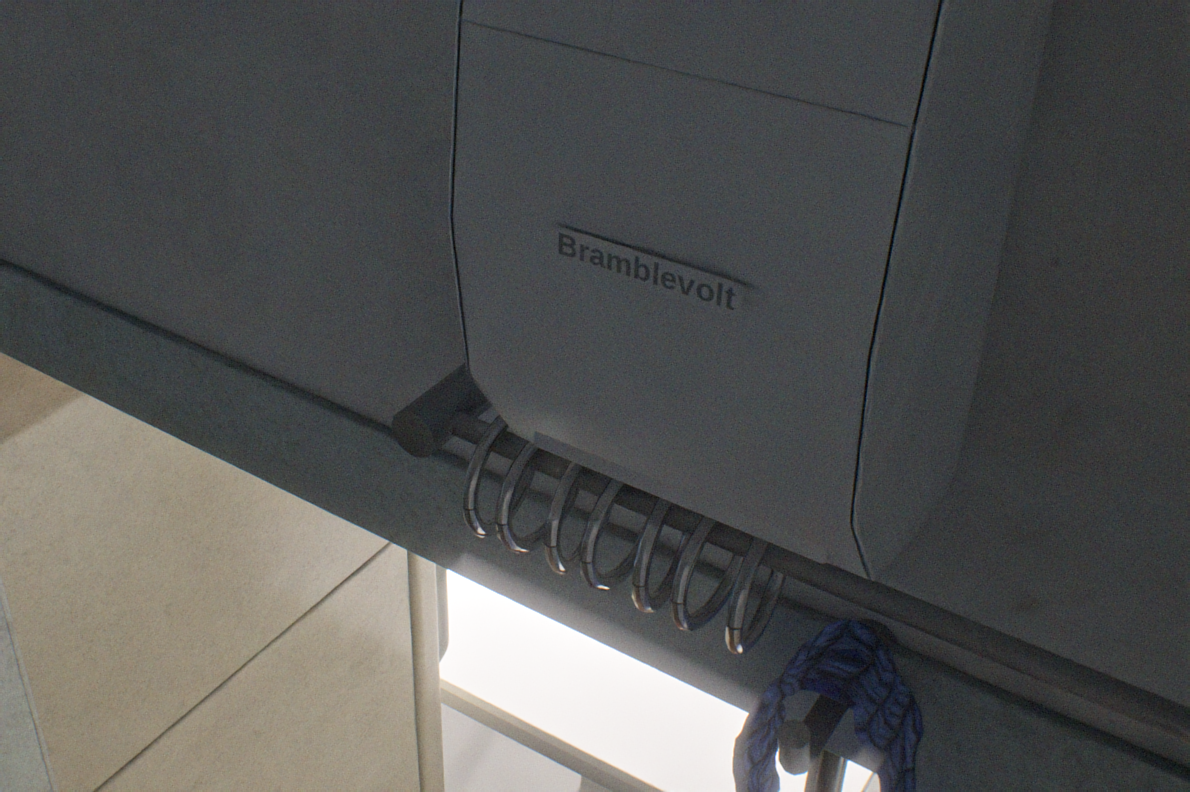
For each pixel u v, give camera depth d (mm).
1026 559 330
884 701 344
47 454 1142
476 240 265
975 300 277
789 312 230
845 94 211
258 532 1425
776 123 220
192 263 474
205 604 1385
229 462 506
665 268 240
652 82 230
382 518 466
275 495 1431
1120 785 337
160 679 1358
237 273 462
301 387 468
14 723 1044
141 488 1253
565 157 245
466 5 247
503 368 281
